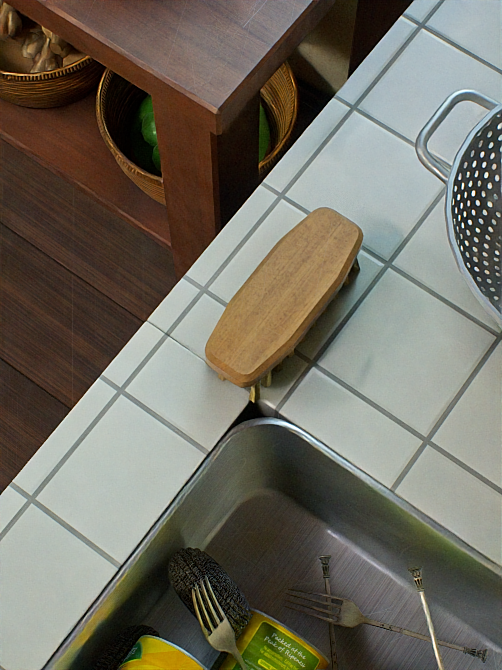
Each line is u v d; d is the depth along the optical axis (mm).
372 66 946
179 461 819
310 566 971
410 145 918
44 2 898
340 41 1607
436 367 847
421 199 899
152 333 856
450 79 942
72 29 901
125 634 892
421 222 892
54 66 1514
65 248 1797
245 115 1001
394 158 913
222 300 867
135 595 863
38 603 781
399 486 813
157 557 850
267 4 896
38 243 1800
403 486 813
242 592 963
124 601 840
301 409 834
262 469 942
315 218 843
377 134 922
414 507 810
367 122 926
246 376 798
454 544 800
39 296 1765
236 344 806
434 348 852
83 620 778
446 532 801
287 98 1456
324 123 925
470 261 831
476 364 848
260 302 818
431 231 889
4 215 1818
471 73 944
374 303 866
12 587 785
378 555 958
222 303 866
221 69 873
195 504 856
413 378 843
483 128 803
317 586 965
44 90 1468
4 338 1739
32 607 780
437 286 871
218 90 866
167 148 1044
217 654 944
